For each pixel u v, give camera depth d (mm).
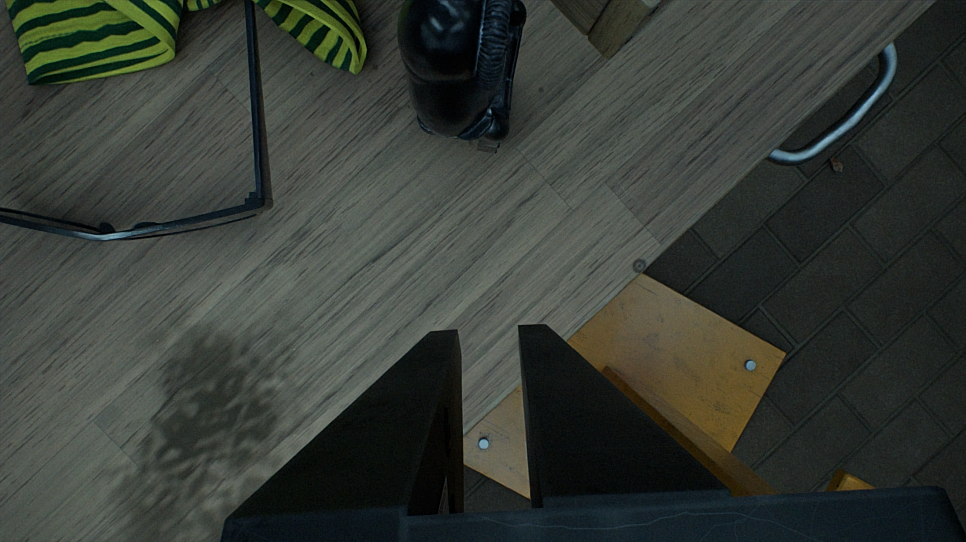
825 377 1319
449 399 134
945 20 1294
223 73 378
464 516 70
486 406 391
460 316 388
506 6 224
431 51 225
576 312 390
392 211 384
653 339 1293
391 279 386
